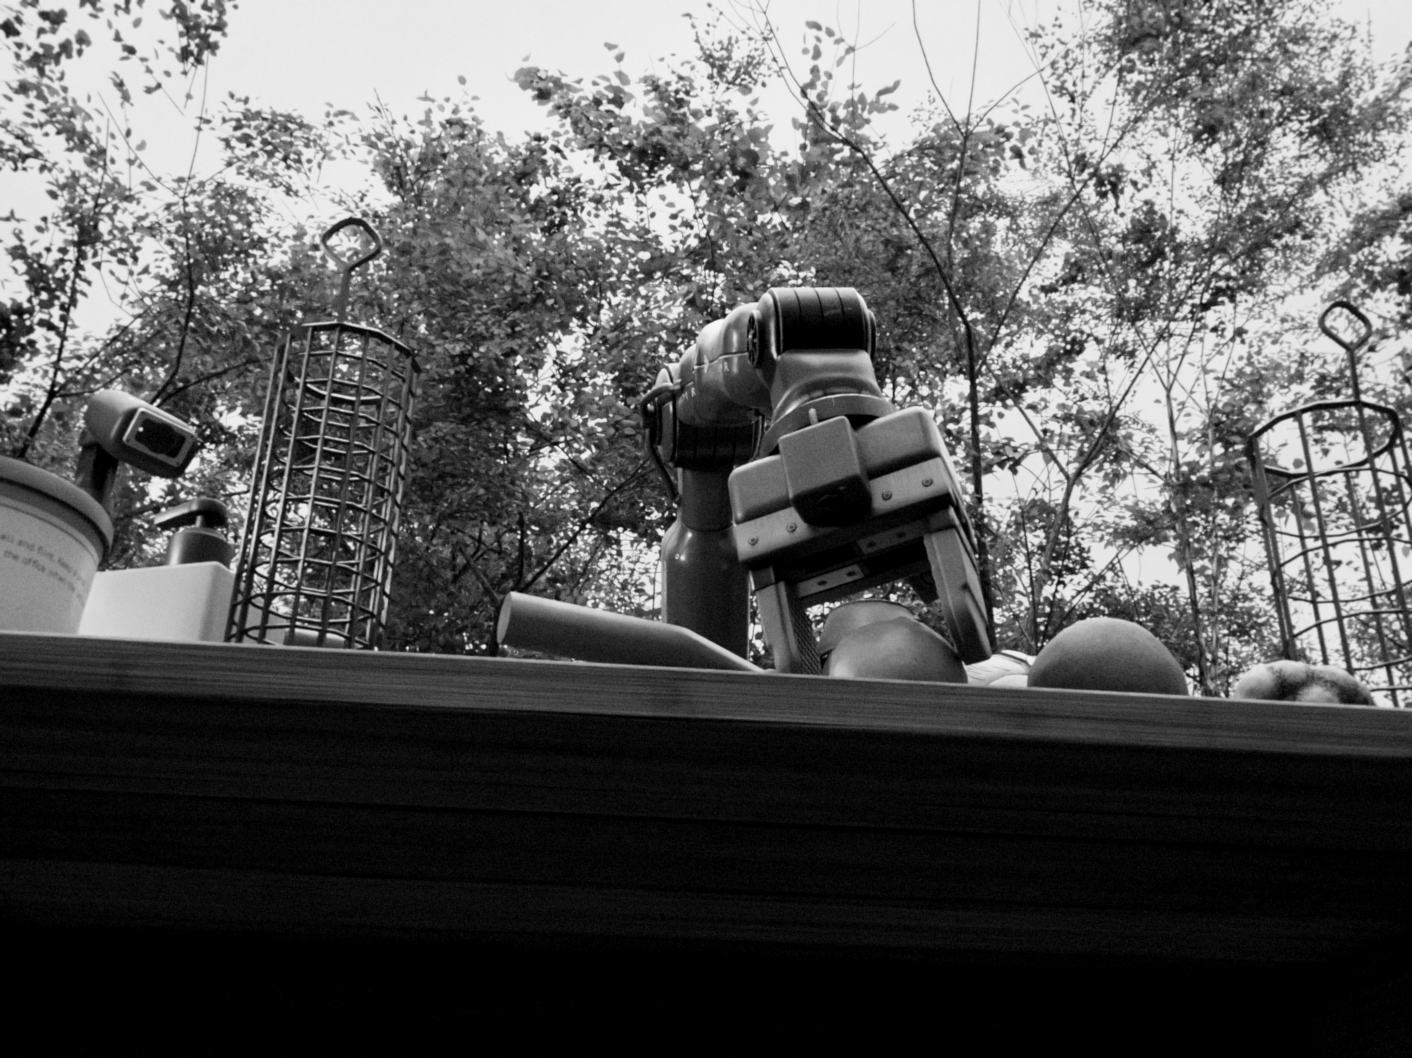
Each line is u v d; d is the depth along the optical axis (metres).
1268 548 0.764
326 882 0.739
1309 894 0.723
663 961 0.903
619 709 0.526
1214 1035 0.909
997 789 0.584
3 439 22.835
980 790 0.585
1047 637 22.678
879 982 0.903
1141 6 23.614
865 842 0.656
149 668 0.515
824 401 0.647
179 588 0.748
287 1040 0.853
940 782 0.577
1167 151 23.345
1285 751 0.545
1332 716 0.553
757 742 0.539
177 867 0.722
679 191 40.030
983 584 19.835
